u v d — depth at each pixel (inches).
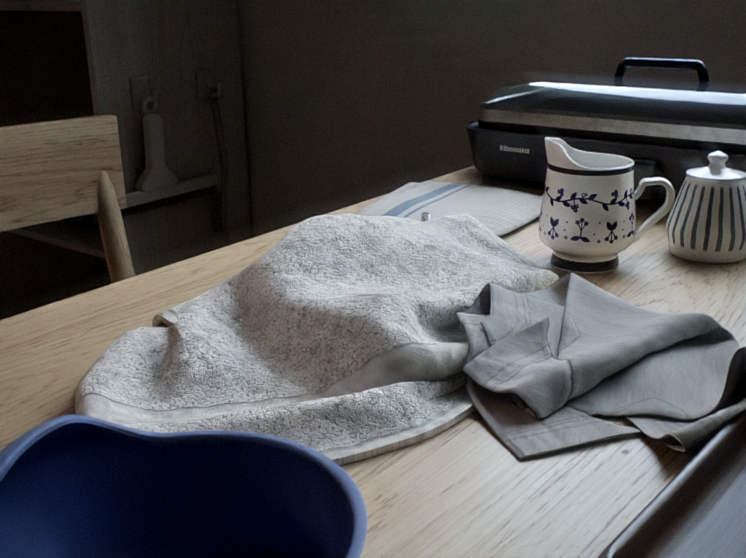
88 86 68.21
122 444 13.16
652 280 25.31
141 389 18.49
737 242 26.17
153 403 18.15
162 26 53.61
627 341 18.95
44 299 68.59
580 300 21.26
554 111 34.14
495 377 18.19
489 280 21.72
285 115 58.51
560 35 45.12
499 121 35.63
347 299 19.65
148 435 13.31
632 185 25.49
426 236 23.53
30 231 60.42
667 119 31.54
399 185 54.16
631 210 25.51
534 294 22.32
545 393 17.49
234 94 59.18
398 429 16.96
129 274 42.03
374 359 18.17
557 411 17.67
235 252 28.82
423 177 52.87
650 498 14.90
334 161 56.92
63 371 20.30
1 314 65.94
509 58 47.25
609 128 32.83
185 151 56.77
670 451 16.33
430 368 18.16
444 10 48.92
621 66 36.14
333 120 56.05
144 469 13.29
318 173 58.07
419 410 17.47
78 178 40.35
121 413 17.26
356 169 55.95
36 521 12.14
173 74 54.91
